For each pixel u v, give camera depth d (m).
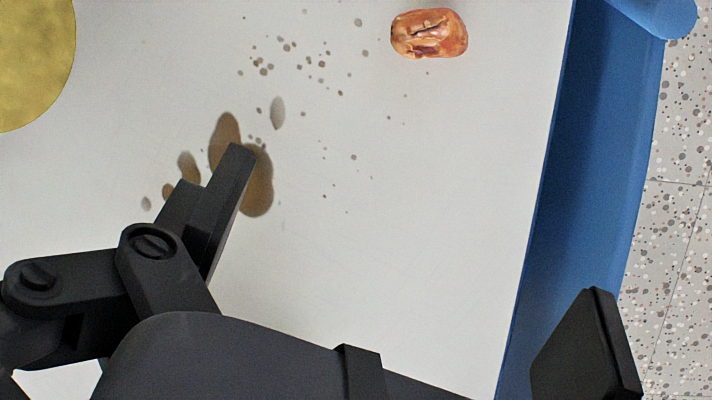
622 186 0.372
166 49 0.387
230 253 0.441
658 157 1.091
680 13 0.322
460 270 0.439
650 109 0.353
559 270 0.458
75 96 0.401
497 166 0.409
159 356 0.108
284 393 0.110
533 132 0.399
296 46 0.384
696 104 1.051
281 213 0.428
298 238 0.434
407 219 0.426
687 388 1.286
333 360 0.123
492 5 0.370
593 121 0.408
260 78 0.393
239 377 0.110
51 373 0.491
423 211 0.423
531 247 0.510
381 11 0.374
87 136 0.412
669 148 1.084
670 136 1.076
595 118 0.406
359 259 0.439
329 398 0.113
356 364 0.122
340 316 0.457
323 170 0.415
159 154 0.415
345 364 0.123
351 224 0.429
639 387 0.158
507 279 0.440
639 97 0.353
